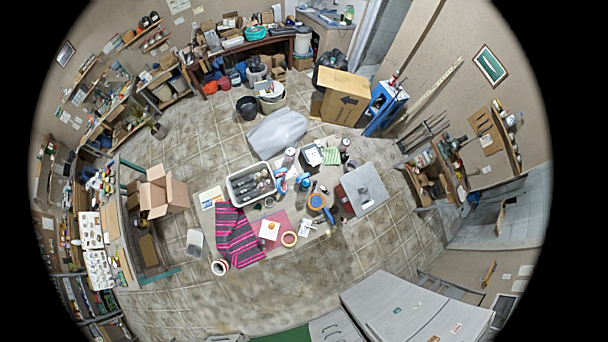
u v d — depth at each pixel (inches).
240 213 37.67
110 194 36.08
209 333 47.12
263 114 83.08
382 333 22.85
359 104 62.85
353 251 63.76
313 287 58.79
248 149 76.90
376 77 70.90
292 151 38.19
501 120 16.71
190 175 72.36
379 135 81.42
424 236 64.62
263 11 65.22
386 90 53.38
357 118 72.59
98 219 31.70
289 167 41.54
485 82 19.02
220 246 35.02
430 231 65.28
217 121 81.68
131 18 24.13
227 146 77.23
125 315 37.55
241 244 35.45
